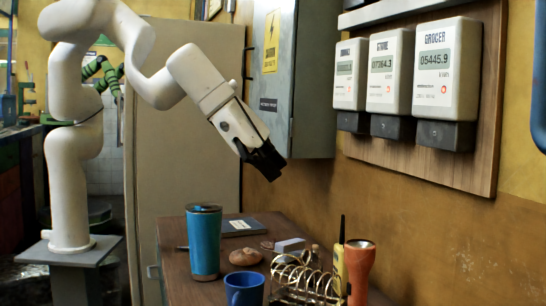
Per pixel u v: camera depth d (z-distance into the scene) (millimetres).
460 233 767
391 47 839
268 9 1346
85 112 990
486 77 689
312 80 1176
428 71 736
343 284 958
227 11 2564
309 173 1409
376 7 932
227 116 791
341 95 1035
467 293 745
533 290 615
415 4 803
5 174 2481
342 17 1082
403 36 818
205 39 2103
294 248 1165
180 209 2131
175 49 2037
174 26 2020
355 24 1019
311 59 1168
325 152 1218
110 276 2044
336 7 1185
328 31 1182
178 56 764
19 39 3978
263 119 1370
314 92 1183
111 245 1035
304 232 1433
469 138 705
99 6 815
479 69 693
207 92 786
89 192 4639
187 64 770
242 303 789
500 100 673
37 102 4149
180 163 2110
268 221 1532
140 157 2010
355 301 816
